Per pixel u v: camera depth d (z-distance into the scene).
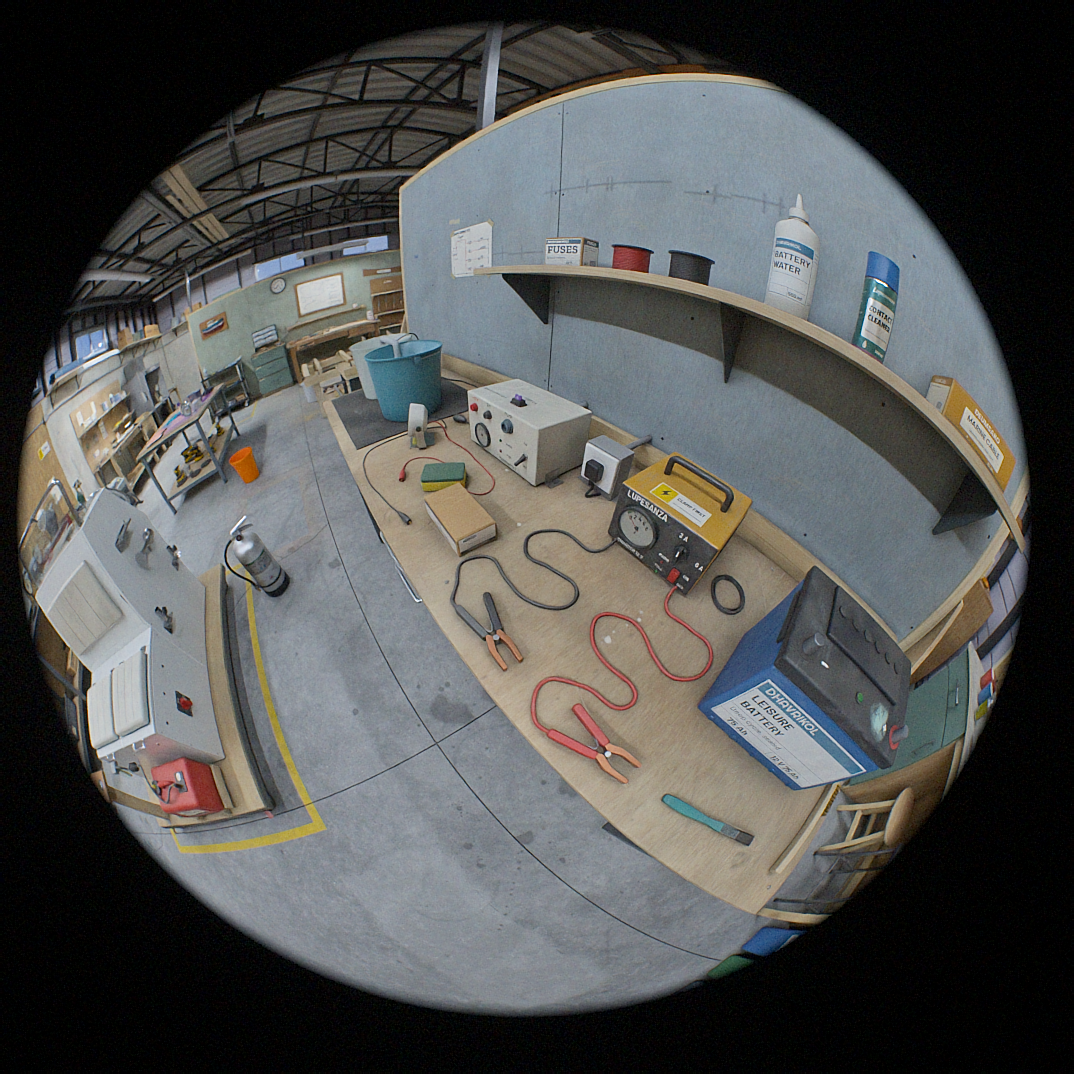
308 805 0.640
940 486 0.163
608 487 0.622
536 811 0.776
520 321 0.849
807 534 0.455
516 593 0.476
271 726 0.856
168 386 3.485
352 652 1.209
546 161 0.421
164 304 2.300
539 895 0.487
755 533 0.545
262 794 0.524
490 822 0.736
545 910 0.426
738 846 0.162
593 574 0.511
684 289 0.317
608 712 0.344
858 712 0.133
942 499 0.162
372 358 0.840
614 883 0.507
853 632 0.195
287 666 1.093
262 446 2.627
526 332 0.855
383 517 0.596
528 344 0.876
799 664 0.191
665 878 0.482
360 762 0.850
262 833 0.435
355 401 1.058
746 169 0.169
